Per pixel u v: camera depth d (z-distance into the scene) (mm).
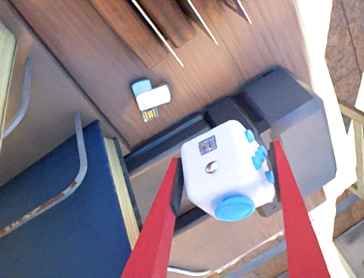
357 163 1418
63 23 252
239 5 214
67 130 286
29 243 230
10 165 289
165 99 302
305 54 323
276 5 288
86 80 281
